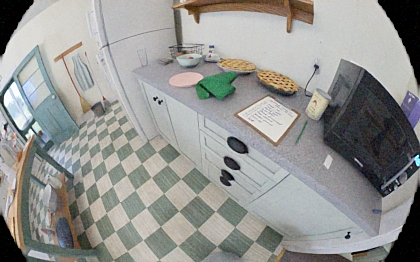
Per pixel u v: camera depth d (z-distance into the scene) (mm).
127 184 1102
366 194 135
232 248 723
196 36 899
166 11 698
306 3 182
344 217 185
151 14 639
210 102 441
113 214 862
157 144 1462
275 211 541
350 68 172
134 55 791
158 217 908
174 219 906
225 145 528
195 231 838
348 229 163
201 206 991
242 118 375
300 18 319
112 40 574
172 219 905
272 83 470
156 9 630
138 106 1106
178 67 741
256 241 740
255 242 735
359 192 154
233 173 624
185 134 815
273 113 392
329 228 264
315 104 348
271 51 593
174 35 925
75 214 727
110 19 445
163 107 811
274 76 539
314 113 366
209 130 553
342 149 239
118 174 1172
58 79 1005
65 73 1085
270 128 344
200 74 607
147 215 910
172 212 948
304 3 191
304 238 437
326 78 427
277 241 703
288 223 505
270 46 576
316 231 341
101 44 529
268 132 333
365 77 98
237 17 569
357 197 148
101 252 543
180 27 929
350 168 220
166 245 739
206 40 866
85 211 798
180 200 1027
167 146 1441
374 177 125
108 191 1020
